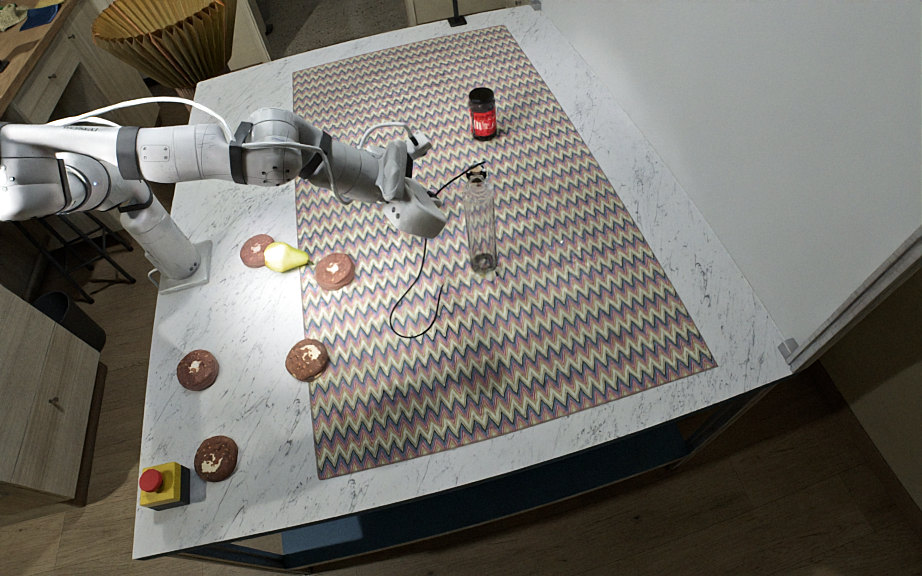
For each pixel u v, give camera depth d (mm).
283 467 838
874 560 1280
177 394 937
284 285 1074
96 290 2175
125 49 1538
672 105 1085
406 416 878
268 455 852
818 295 778
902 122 556
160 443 877
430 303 1014
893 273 592
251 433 879
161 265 1043
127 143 518
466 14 3222
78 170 632
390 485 808
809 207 753
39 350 1515
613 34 1255
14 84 1627
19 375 1408
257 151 562
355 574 1413
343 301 1035
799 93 708
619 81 1305
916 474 1278
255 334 1006
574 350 924
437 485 802
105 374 1892
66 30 2030
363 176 682
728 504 1427
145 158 529
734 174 932
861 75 593
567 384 886
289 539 1278
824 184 708
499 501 1302
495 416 864
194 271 1099
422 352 950
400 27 3332
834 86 640
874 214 630
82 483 1596
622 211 1113
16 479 1301
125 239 2300
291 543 1271
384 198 686
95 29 1611
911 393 1246
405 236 1124
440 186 1207
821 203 724
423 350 953
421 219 710
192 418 904
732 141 910
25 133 474
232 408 911
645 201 1126
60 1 2048
